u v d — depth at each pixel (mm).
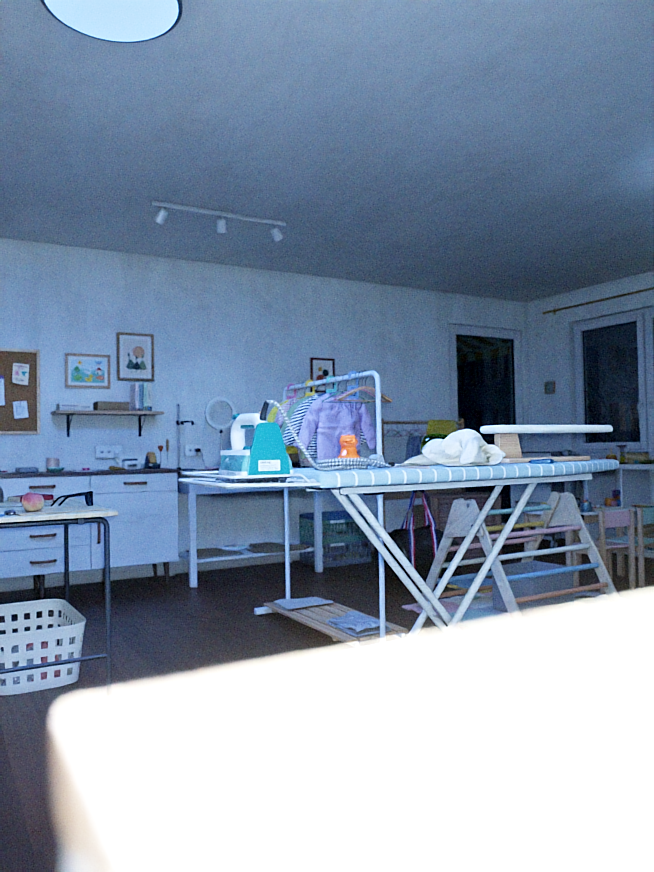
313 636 3440
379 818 104
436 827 101
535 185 3928
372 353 6230
